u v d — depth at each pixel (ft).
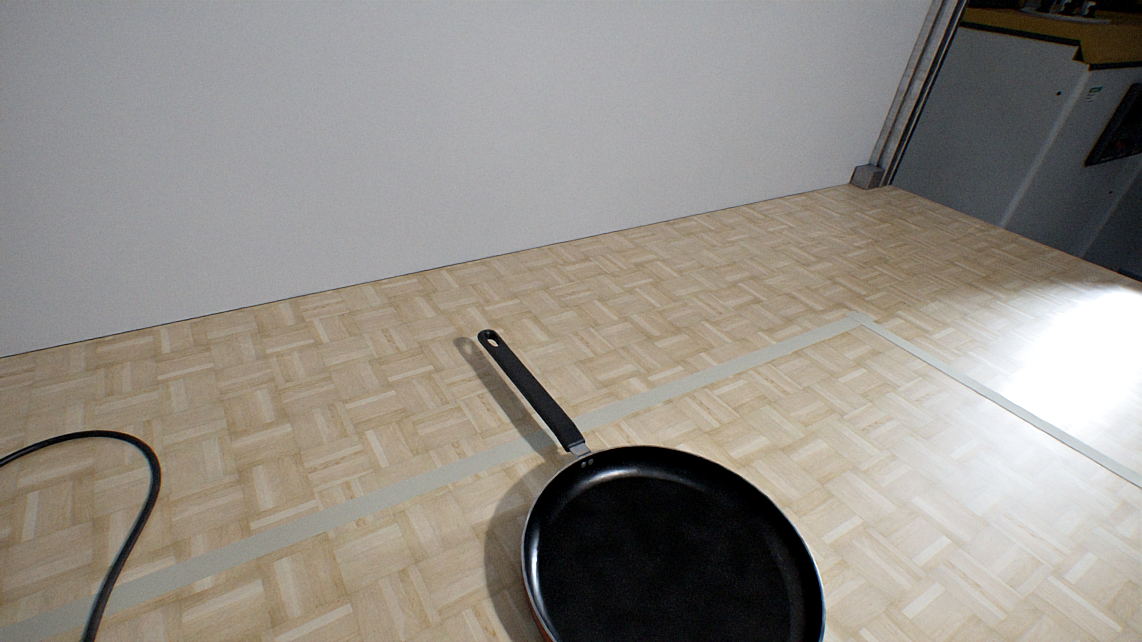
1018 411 1.925
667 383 1.898
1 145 1.498
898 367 2.079
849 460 1.677
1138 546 1.506
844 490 1.582
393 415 1.678
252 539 1.318
